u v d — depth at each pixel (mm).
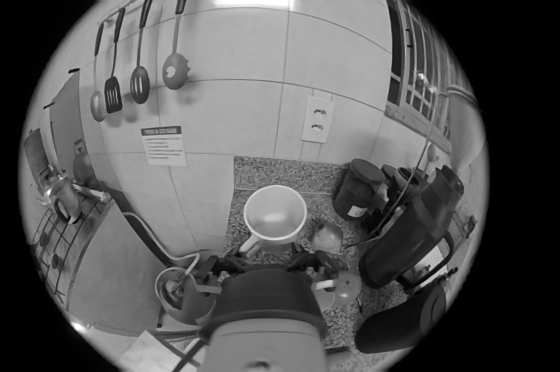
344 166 418
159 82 293
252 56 269
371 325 104
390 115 297
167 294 499
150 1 95
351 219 362
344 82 285
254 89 317
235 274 128
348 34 200
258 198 235
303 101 328
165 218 612
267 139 392
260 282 78
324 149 400
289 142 394
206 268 137
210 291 114
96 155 416
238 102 337
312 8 171
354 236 327
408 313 51
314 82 297
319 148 399
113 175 477
